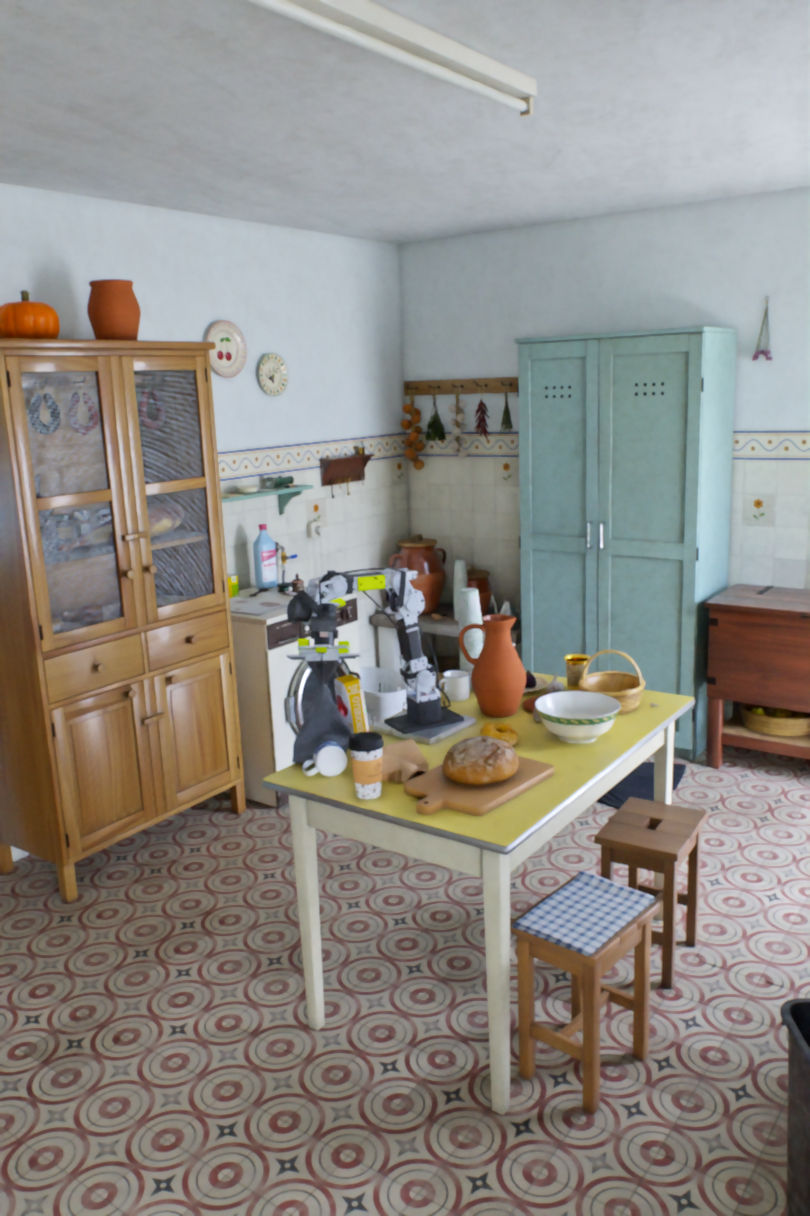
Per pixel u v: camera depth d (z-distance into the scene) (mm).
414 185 3835
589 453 4513
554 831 2491
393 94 2627
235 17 2043
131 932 3289
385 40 2092
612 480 4484
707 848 3713
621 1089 2475
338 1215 2131
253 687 4107
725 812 4010
